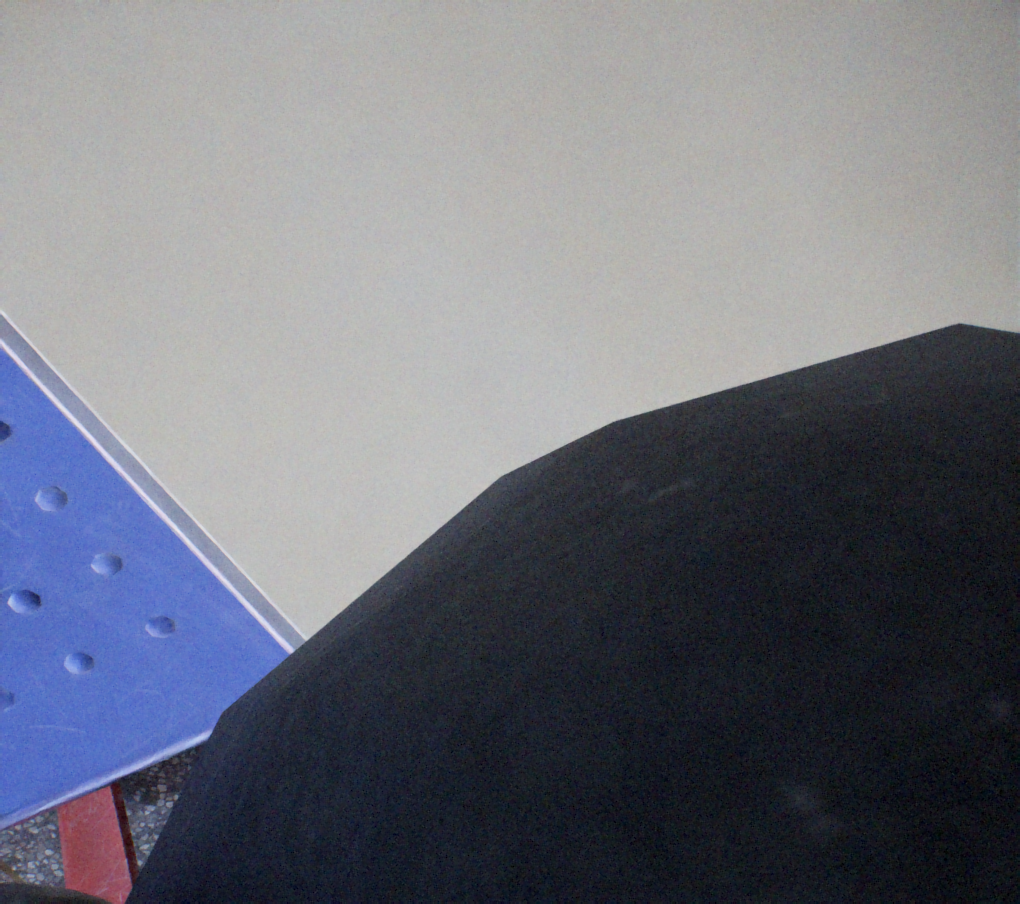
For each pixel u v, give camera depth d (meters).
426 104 0.323
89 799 1.350
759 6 0.318
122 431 0.351
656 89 0.324
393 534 0.365
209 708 0.747
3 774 0.758
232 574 0.368
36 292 0.336
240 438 0.353
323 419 0.352
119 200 0.329
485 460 0.358
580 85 0.323
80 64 0.316
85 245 0.332
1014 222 0.340
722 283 0.343
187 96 0.320
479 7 0.316
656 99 0.325
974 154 0.334
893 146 0.332
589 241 0.338
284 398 0.350
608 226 0.336
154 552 0.713
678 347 0.349
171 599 0.724
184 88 0.320
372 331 0.344
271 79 0.320
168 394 0.348
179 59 0.317
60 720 0.749
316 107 0.323
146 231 0.332
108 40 0.315
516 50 0.320
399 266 0.338
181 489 0.358
